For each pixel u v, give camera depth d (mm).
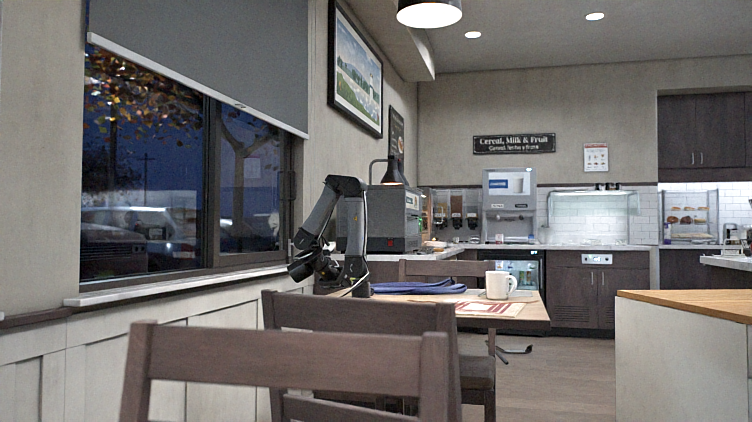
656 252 5603
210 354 714
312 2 2893
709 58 5556
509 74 6012
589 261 5110
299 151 2856
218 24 1997
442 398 636
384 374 661
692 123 5821
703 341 1477
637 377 1787
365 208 1783
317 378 678
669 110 5877
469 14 4519
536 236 5499
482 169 5605
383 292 2055
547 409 3077
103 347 1449
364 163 4014
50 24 1292
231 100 2067
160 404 1681
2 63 1170
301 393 2790
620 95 5739
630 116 5709
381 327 1018
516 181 5518
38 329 1240
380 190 2959
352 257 1795
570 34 4966
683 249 5611
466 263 2427
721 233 6099
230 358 707
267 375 692
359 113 3784
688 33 4929
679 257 5616
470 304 1740
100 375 1438
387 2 3586
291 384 684
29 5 1236
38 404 1250
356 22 3825
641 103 5689
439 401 636
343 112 3451
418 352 657
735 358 1361
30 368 1230
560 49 5375
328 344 683
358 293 1783
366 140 4072
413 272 2470
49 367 1270
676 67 5624
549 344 4859
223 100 2010
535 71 5949
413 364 656
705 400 1467
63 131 1328
